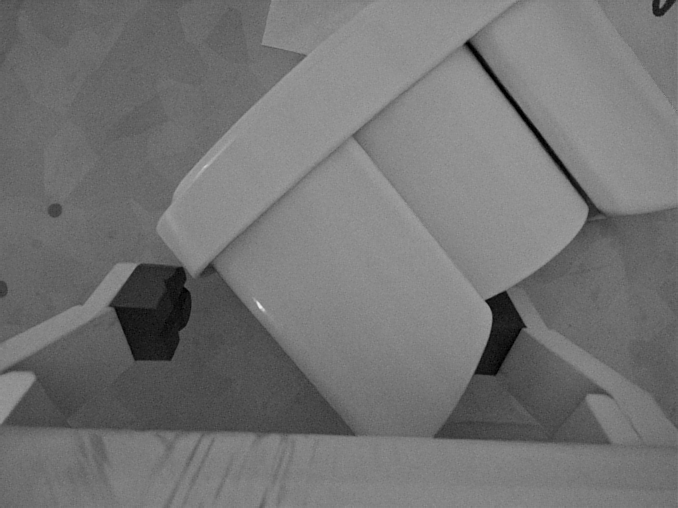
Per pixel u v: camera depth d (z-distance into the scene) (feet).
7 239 0.369
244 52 0.392
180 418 0.368
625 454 0.171
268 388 0.374
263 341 0.376
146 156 0.381
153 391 0.368
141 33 0.388
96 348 0.250
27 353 0.212
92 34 0.386
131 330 0.266
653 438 0.203
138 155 0.381
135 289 0.266
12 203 0.372
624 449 0.174
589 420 0.215
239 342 0.375
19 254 0.369
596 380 0.232
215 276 0.377
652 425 0.210
